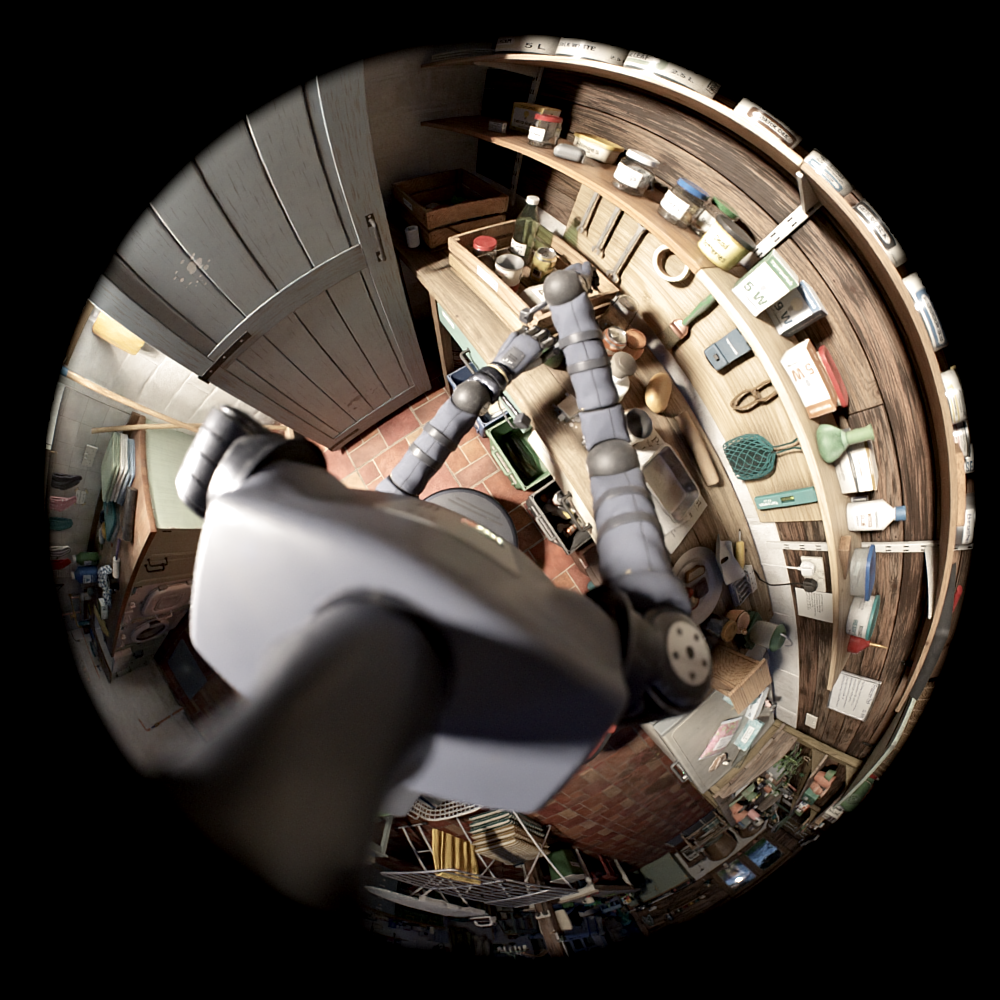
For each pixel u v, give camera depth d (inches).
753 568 28.25
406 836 42.07
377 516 6.46
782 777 20.94
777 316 10.96
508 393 27.21
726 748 27.56
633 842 53.71
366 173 10.05
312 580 4.31
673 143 6.85
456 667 4.47
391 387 47.56
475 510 48.60
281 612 4.14
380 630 3.41
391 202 24.67
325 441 47.38
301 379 29.89
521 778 4.40
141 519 16.51
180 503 25.85
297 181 6.93
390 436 57.84
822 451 10.62
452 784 4.19
